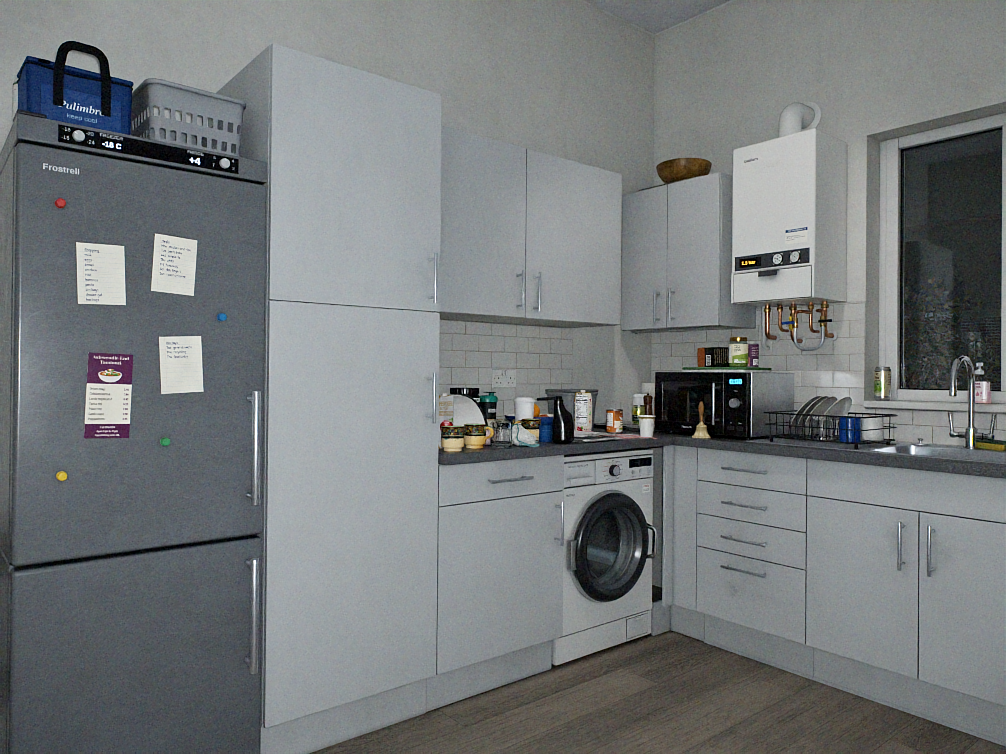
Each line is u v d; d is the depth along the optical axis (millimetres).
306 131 2164
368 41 2950
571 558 2895
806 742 2337
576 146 3710
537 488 2757
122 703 1814
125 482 1818
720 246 3393
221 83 2577
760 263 3247
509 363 3415
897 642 2519
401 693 2452
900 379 3212
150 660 1855
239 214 1998
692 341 3875
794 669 2878
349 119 2254
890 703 2595
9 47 2180
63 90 1858
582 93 3738
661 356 4033
